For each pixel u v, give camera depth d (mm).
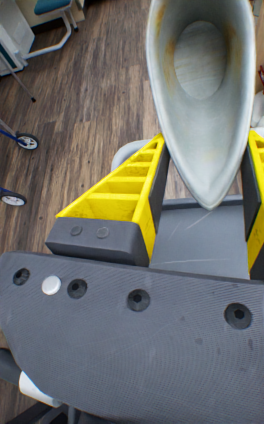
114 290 59
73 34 2350
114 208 95
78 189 1530
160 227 396
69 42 2303
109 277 61
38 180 1654
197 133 121
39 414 692
